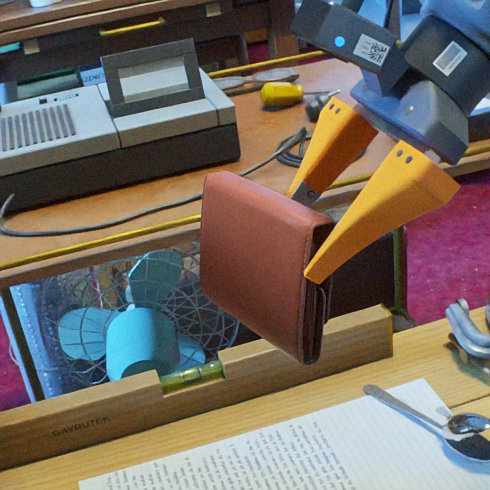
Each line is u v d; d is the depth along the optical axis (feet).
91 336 3.486
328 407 2.413
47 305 4.216
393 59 1.343
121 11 4.944
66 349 3.485
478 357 2.466
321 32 1.270
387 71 1.350
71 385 4.491
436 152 1.291
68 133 2.736
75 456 2.355
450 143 1.282
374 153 2.811
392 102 1.389
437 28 1.345
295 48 5.556
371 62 1.308
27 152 2.648
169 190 2.751
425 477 2.115
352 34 1.283
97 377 4.586
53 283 4.178
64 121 2.851
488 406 2.322
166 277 3.424
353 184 2.617
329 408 2.407
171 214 2.589
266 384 2.486
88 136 2.689
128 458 2.323
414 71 1.371
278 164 2.827
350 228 1.327
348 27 1.277
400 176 1.254
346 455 2.227
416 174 1.228
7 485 2.275
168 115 2.762
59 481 2.269
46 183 2.717
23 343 4.040
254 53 12.064
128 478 2.250
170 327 3.299
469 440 2.211
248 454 2.279
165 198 2.699
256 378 2.463
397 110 1.359
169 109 2.815
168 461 2.292
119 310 3.621
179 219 2.439
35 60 5.134
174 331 3.323
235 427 2.387
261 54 11.973
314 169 1.558
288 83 3.316
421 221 6.960
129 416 2.383
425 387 2.432
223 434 2.366
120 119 2.790
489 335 2.393
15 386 5.611
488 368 2.470
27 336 4.316
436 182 1.235
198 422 2.426
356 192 2.579
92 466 2.310
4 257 2.475
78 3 4.853
